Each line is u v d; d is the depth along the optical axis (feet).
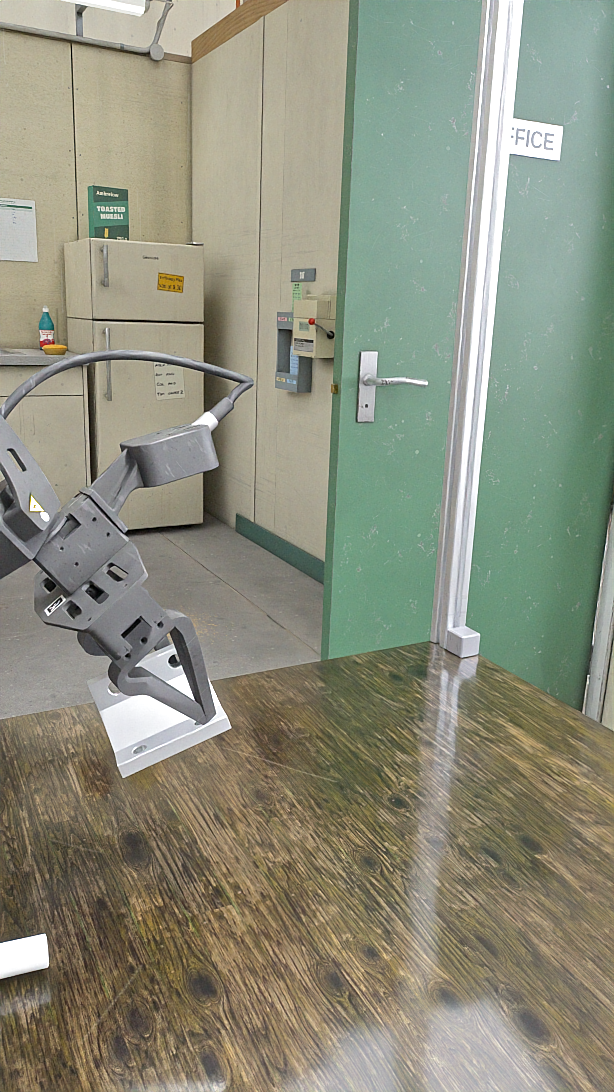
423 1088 1.416
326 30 10.622
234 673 9.023
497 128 2.817
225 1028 1.519
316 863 1.983
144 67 14.257
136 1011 1.548
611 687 7.491
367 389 5.886
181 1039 1.493
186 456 1.566
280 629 10.315
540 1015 1.574
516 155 5.944
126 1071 1.427
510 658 7.206
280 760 2.430
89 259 12.888
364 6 5.193
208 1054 1.465
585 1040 1.523
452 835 2.109
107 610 1.367
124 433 13.613
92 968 1.644
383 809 2.209
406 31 5.353
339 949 1.718
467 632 3.227
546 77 5.887
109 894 1.852
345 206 5.537
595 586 7.437
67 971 1.635
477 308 2.941
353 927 1.781
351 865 1.980
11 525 1.407
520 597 7.072
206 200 14.578
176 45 15.128
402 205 5.656
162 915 1.795
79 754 2.421
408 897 1.879
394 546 6.360
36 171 13.889
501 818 2.189
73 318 14.189
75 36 13.574
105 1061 1.444
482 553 6.762
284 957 1.691
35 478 1.460
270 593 11.609
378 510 6.211
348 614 6.336
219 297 14.483
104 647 1.382
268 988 1.612
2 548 1.417
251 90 12.641
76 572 1.534
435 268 5.893
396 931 1.774
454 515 3.143
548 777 2.394
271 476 13.327
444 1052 1.487
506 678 3.041
